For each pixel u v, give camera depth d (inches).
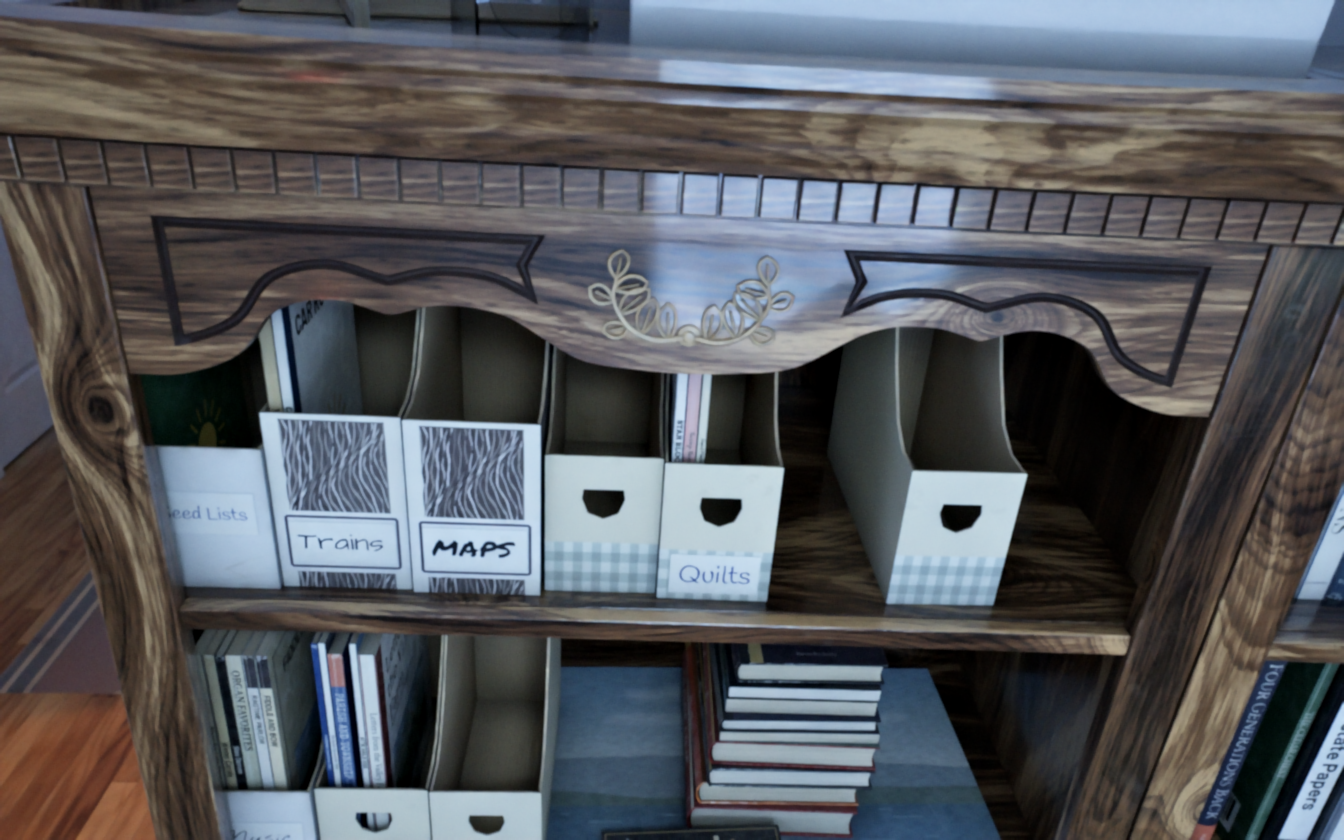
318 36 20.95
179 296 24.82
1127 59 24.89
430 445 28.22
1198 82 22.29
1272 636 30.54
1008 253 24.80
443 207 23.93
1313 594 32.85
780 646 37.36
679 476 28.95
